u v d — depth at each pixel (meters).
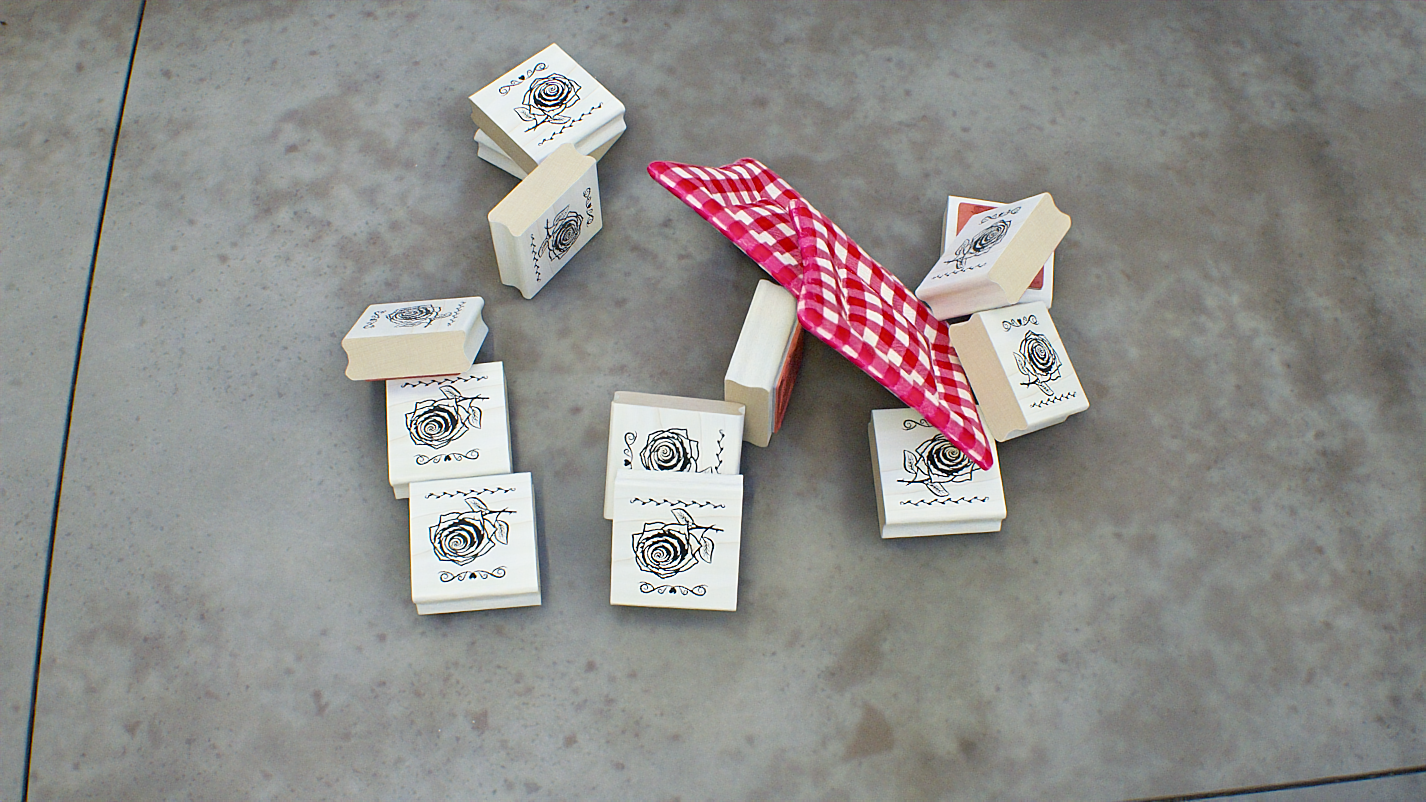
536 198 0.876
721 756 0.794
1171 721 0.806
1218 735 0.803
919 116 1.000
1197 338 0.924
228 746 0.787
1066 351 0.917
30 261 0.932
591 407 0.891
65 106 0.993
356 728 0.795
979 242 0.866
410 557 0.843
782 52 1.024
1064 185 0.976
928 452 0.848
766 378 0.819
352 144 0.979
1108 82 1.020
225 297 0.922
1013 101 1.009
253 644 0.816
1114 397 0.902
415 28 1.028
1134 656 0.824
